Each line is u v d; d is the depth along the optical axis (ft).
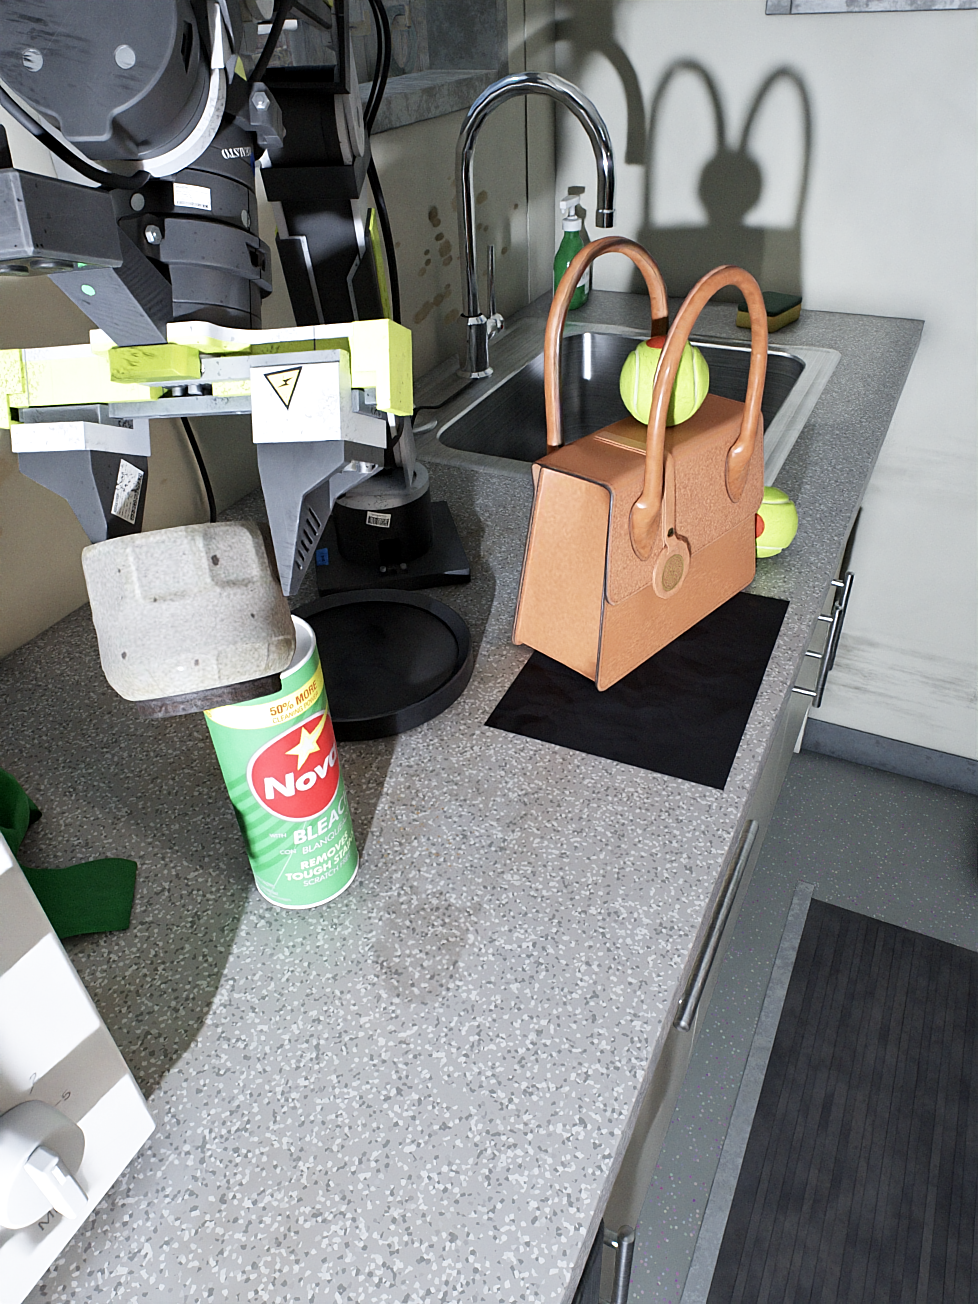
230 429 3.194
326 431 1.114
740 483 2.435
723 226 4.800
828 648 4.031
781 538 2.747
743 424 2.308
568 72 4.714
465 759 2.184
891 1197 4.139
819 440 3.543
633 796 2.068
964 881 5.515
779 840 5.816
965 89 4.061
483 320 4.050
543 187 4.934
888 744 6.141
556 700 2.346
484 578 2.829
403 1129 1.494
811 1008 4.883
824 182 4.490
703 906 1.823
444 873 1.911
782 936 5.240
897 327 4.556
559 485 2.239
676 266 5.017
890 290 4.628
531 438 4.536
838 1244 3.997
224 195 1.145
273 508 1.178
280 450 1.146
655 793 2.073
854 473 3.309
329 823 1.760
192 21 0.956
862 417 3.701
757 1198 4.149
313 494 1.198
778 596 2.692
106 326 1.116
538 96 4.638
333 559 2.853
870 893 5.467
